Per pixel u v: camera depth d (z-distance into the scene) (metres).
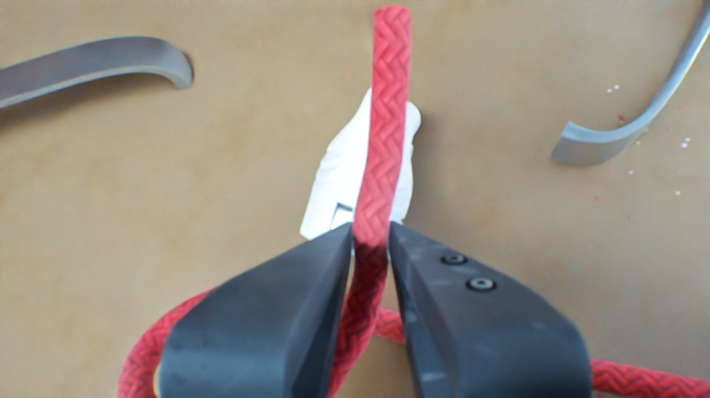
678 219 0.183
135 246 0.210
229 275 0.199
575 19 0.226
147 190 0.220
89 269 0.208
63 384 0.190
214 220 0.210
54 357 0.195
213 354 0.071
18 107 0.251
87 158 0.232
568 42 0.221
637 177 0.192
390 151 0.127
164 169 0.224
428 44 0.231
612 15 0.224
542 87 0.214
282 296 0.086
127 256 0.208
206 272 0.201
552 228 0.188
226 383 0.070
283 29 0.247
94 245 0.213
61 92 0.251
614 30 0.220
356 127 0.161
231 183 0.216
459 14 0.236
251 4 0.257
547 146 0.202
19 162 0.237
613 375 0.156
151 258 0.207
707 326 0.168
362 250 0.133
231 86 0.237
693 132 0.196
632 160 0.195
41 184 0.230
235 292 0.087
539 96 0.212
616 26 0.221
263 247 0.202
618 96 0.207
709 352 0.164
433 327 0.086
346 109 0.223
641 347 0.168
